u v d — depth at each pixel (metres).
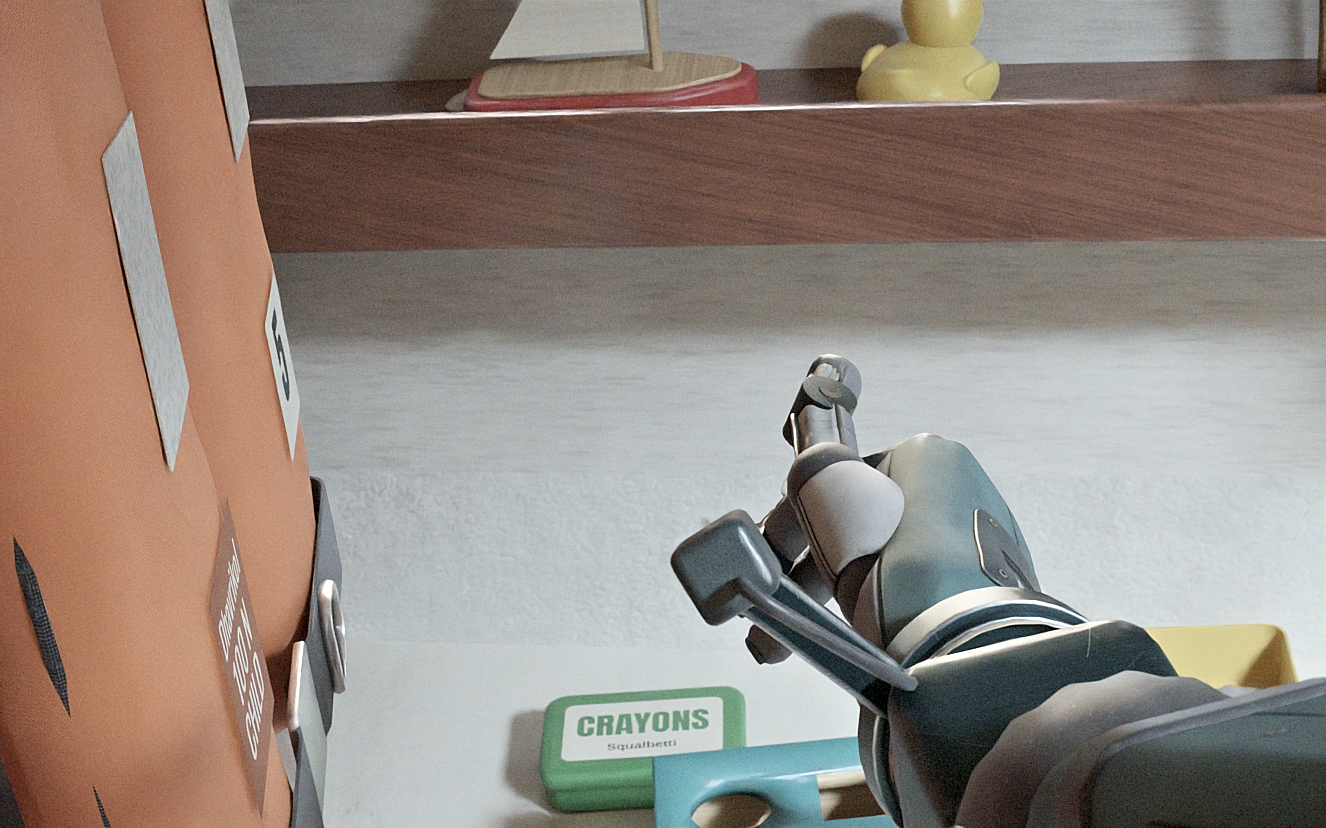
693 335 1.355
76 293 0.531
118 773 0.590
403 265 1.370
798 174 1.118
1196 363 1.306
